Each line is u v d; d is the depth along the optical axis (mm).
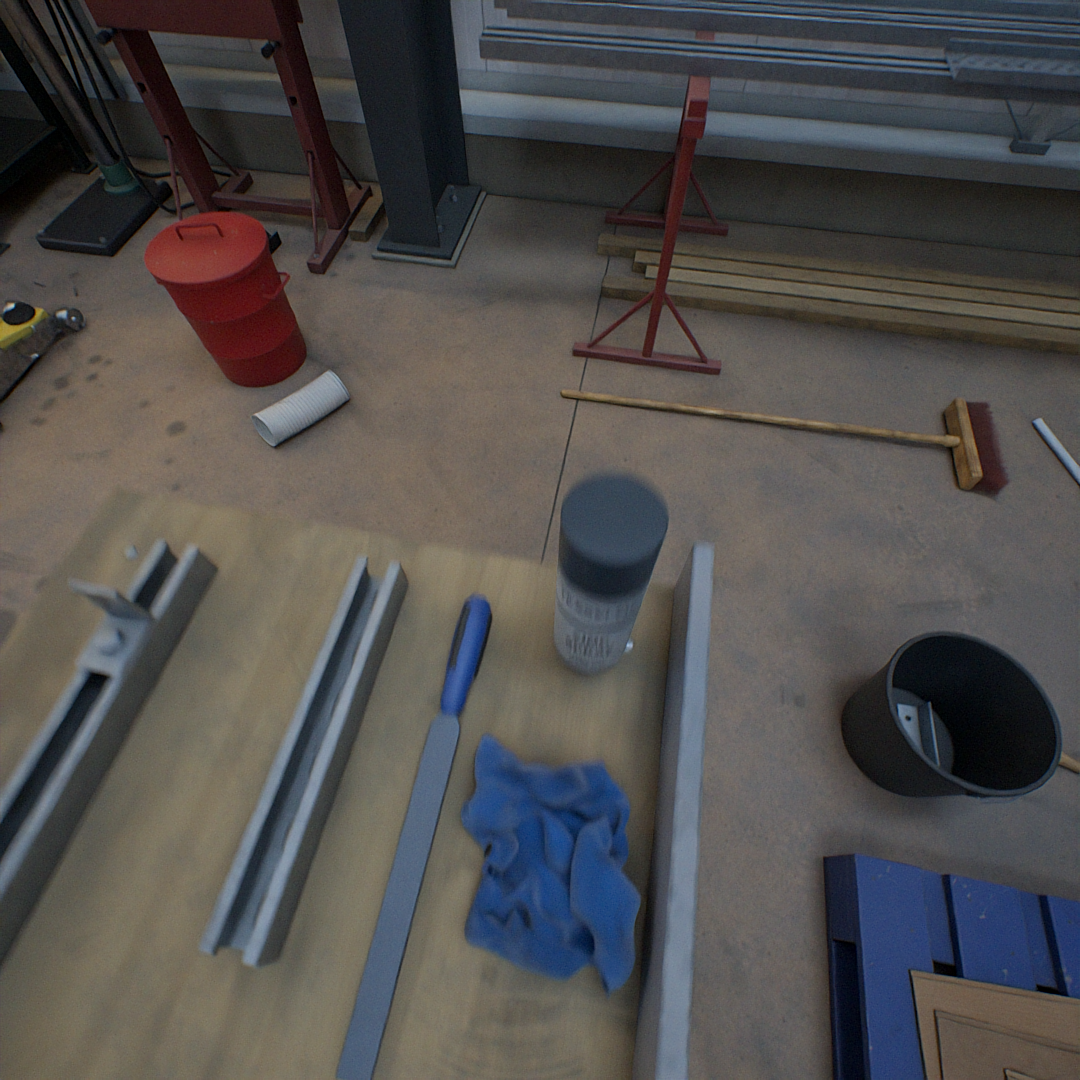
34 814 415
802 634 1458
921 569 1549
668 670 500
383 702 496
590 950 401
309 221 2392
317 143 2036
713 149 2162
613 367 1945
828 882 1167
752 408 1847
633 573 349
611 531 343
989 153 2050
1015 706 1162
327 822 449
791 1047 1054
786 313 2040
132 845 442
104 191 2427
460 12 2125
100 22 1810
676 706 433
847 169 2133
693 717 408
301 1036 383
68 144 2505
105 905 422
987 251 2254
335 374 1939
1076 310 2006
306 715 452
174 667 513
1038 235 2192
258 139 2475
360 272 2217
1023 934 1018
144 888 427
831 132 2133
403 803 455
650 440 1783
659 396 1876
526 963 386
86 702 481
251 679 507
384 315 2089
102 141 2279
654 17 1503
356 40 1703
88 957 406
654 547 337
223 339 1732
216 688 503
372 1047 375
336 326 2061
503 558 566
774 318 2065
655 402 1823
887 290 2070
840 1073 1019
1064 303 2025
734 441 1778
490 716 489
